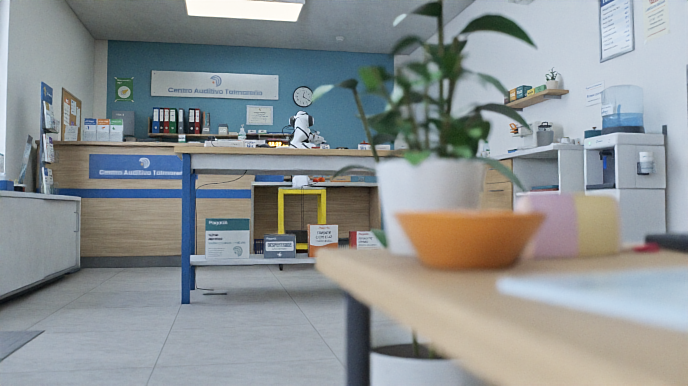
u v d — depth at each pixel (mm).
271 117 7535
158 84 7253
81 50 6490
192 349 2079
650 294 289
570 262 517
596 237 581
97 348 2080
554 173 4181
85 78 6701
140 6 5983
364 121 1139
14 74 4398
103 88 7139
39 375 1730
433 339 309
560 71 4353
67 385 1636
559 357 195
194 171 3615
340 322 2583
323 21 6515
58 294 3385
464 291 340
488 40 5557
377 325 2515
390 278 408
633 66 3557
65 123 5813
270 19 6328
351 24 6624
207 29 6786
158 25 6618
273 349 2084
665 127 3288
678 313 238
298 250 5657
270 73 7563
